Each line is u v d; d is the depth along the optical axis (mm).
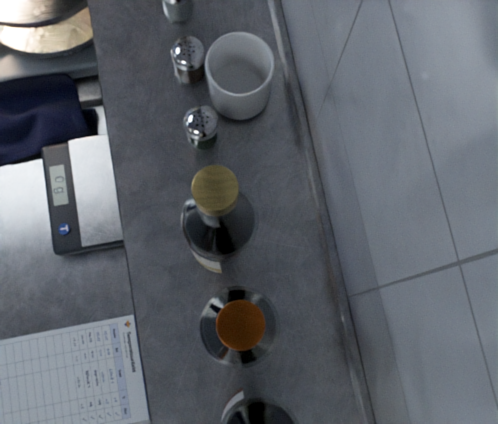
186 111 764
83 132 1281
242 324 414
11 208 1285
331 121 604
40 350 1218
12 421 1188
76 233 1224
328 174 668
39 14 1122
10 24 1126
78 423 1189
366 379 667
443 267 369
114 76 773
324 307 712
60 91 1314
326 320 709
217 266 615
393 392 554
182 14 771
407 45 361
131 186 742
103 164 1243
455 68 302
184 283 717
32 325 1233
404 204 422
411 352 472
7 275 1255
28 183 1297
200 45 711
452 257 352
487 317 319
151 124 760
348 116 533
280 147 754
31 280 1253
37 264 1260
